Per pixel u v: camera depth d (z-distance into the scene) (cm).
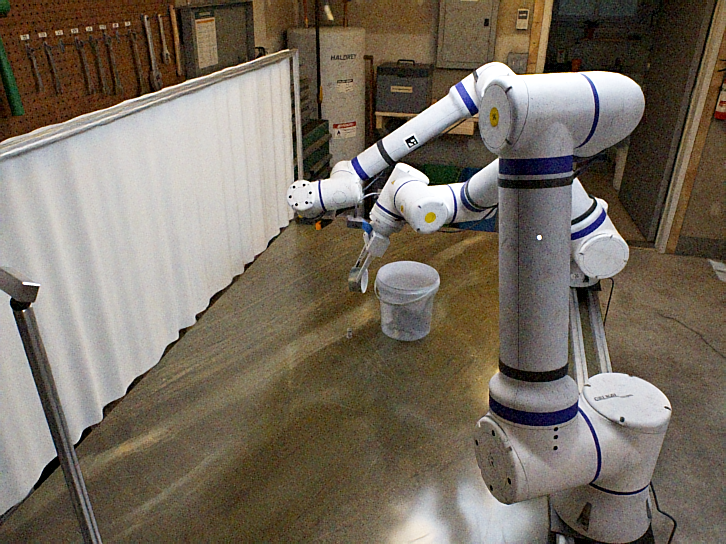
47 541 119.6
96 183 141.3
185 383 165.0
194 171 184.9
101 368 152.6
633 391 112.7
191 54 269.2
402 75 369.9
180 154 175.5
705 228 395.6
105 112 137.3
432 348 180.9
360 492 131.1
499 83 90.1
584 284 208.6
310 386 164.1
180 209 180.1
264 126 232.5
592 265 185.6
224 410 155.1
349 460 139.5
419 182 151.2
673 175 392.9
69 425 141.3
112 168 145.1
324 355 177.3
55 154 127.6
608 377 116.6
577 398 102.8
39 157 123.0
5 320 120.6
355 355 177.4
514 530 122.4
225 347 180.8
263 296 208.9
